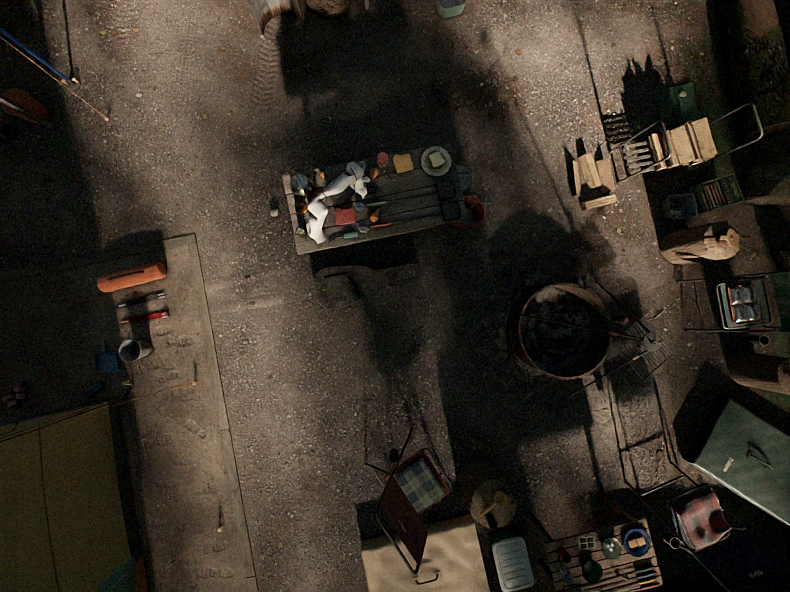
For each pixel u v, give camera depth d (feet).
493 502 9.141
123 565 9.007
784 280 9.075
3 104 10.215
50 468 8.147
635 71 11.741
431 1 11.719
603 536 9.029
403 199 8.581
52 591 7.659
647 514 10.558
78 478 8.764
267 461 10.342
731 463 10.320
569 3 11.871
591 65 11.698
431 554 9.851
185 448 10.292
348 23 11.563
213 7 11.466
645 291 11.128
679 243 10.531
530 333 10.790
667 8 11.957
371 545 9.887
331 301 10.355
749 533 8.675
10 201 10.734
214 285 10.714
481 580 9.853
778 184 10.549
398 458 8.917
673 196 11.063
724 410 10.444
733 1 11.347
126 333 10.514
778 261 11.132
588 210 11.278
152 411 10.350
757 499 10.257
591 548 8.991
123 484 9.938
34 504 7.726
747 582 7.966
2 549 7.057
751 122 11.039
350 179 6.220
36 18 11.253
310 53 11.415
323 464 10.380
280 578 10.091
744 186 11.423
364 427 10.512
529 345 10.760
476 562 9.877
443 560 9.859
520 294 10.967
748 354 10.619
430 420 10.588
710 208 10.859
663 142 10.586
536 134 11.440
